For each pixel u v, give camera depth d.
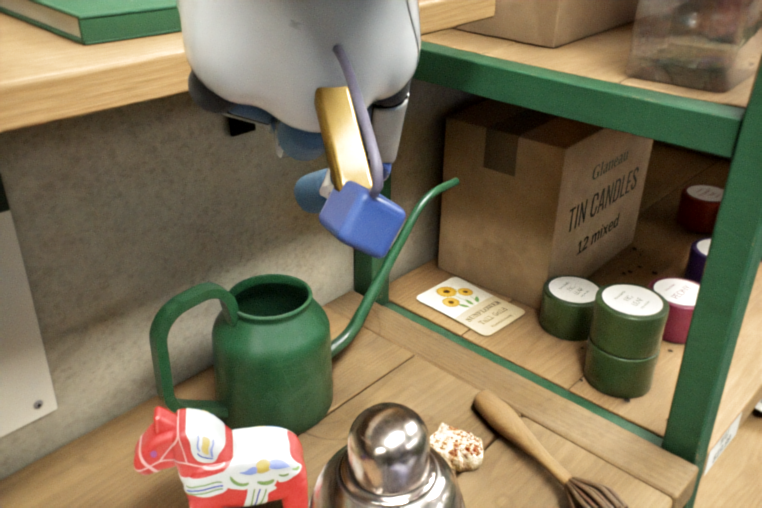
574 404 0.761
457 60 0.725
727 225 0.604
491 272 0.974
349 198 0.233
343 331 0.781
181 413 0.559
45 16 0.451
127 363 0.727
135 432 0.714
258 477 0.570
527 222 0.909
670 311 0.874
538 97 0.680
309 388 0.694
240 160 0.746
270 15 0.241
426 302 0.952
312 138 0.281
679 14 0.899
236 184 0.752
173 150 0.685
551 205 0.878
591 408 0.787
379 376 0.792
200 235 0.740
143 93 0.416
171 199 0.701
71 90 0.387
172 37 0.451
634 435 0.725
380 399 0.760
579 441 0.715
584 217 0.943
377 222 0.231
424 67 0.755
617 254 1.079
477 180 0.935
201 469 0.558
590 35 0.801
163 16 0.451
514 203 0.911
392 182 0.940
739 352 0.882
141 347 0.733
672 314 0.875
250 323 0.665
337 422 0.729
